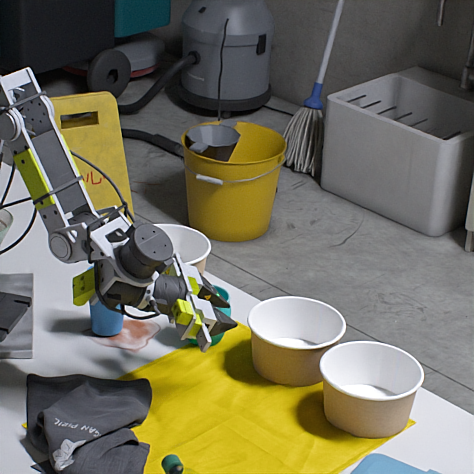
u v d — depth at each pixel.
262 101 4.823
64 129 3.284
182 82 4.862
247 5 4.663
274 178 3.915
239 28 4.643
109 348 2.017
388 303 3.677
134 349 2.018
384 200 4.144
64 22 4.672
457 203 4.067
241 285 3.721
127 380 1.939
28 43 4.587
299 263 3.859
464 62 4.380
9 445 1.784
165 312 1.851
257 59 4.733
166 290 1.835
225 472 1.756
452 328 3.575
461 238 4.065
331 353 1.902
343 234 4.044
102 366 1.971
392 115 4.476
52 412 1.779
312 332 2.043
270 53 4.819
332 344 1.934
